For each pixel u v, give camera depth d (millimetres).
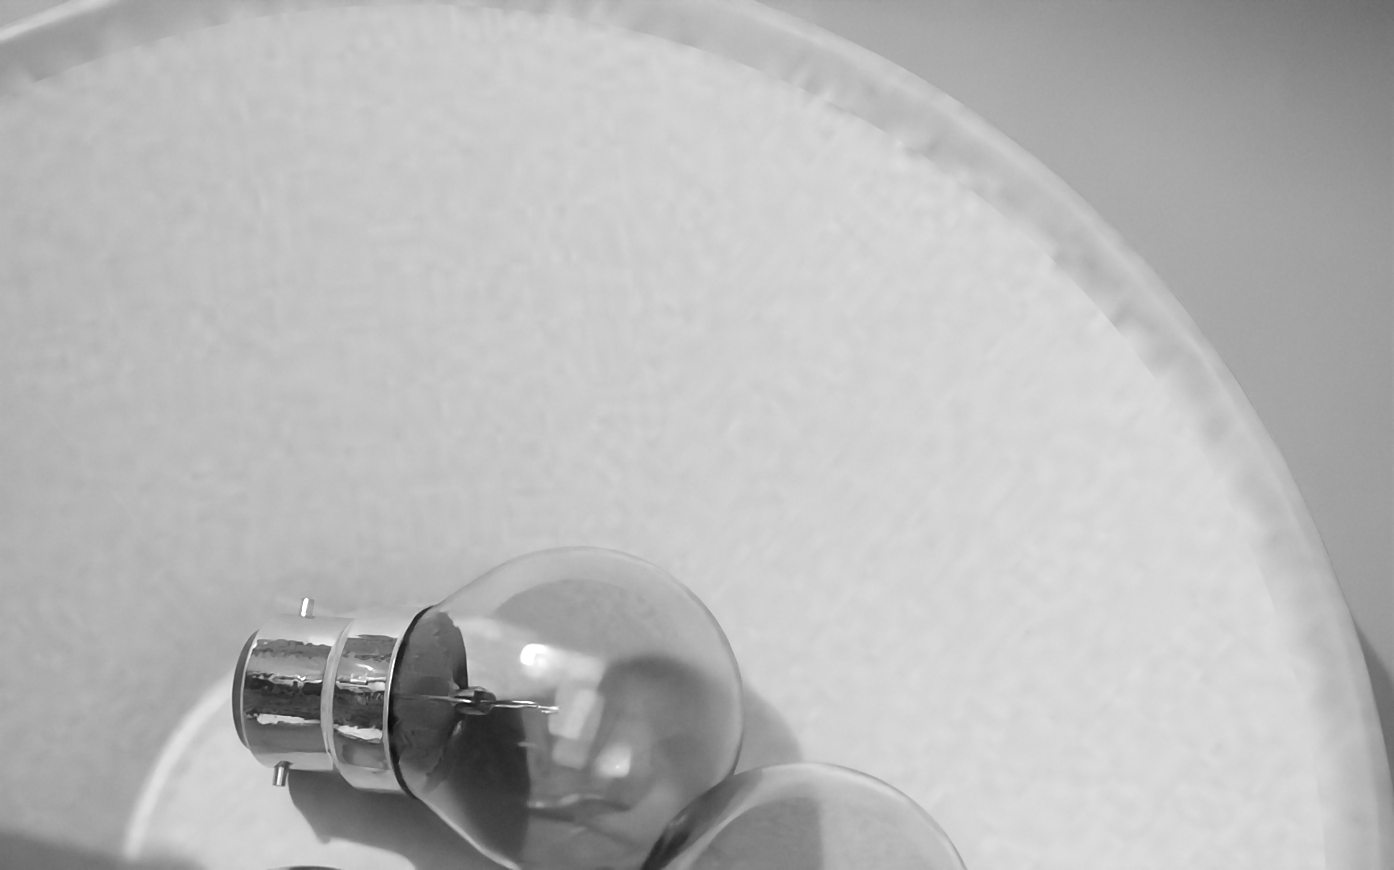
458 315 381
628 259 378
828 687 369
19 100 371
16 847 363
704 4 375
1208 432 353
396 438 382
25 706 368
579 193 378
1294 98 427
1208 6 433
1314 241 417
